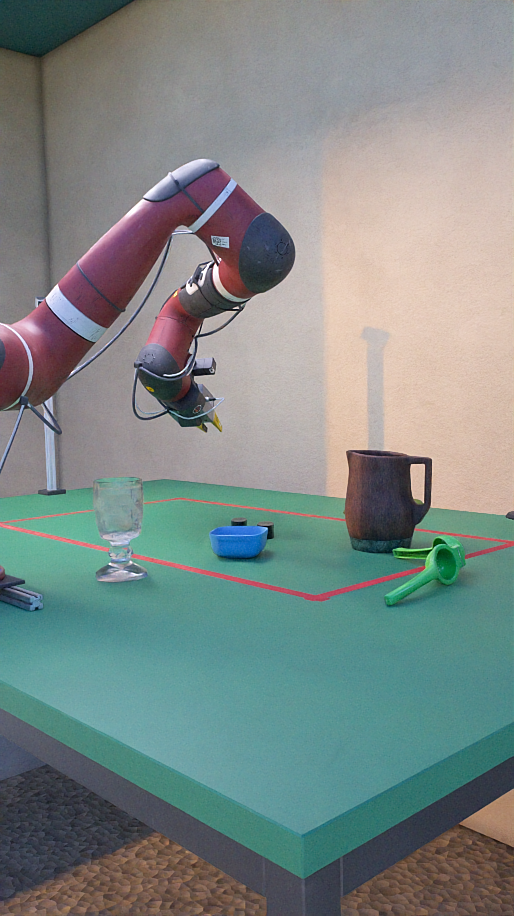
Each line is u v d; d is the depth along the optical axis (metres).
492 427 2.070
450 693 0.843
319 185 2.422
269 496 2.342
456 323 2.122
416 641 1.012
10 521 2.013
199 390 1.786
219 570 1.426
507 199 1.994
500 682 0.869
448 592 1.240
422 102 2.146
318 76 2.393
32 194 3.494
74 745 0.806
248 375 2.704
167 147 2.919
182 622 1.119
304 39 2.421
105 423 3.340
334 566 1.434
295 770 0.684
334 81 2.352
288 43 2.467
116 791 0.776
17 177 3.447
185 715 0.804
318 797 0.639
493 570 1.374
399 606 1.171
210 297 1.530
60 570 1.458
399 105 2.198
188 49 2.798
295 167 2.485
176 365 1.700
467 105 2.052
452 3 2.061
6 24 3.160
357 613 1.141
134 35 3.008
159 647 1.015
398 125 2.205
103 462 3.372
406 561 1.459
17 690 0.885
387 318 2.280
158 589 1.304
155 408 3.087
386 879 1.999
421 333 2.202
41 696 0.863
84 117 3.283
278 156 2.532
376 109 2.253
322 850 0.599
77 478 3.529
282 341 2.580
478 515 1.927
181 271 2.915
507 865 2.043
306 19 2.410
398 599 1.178
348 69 2.312
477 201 2.052
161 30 2.894
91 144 3.261
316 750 0.720
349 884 0.637
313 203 2.444
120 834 2.230
